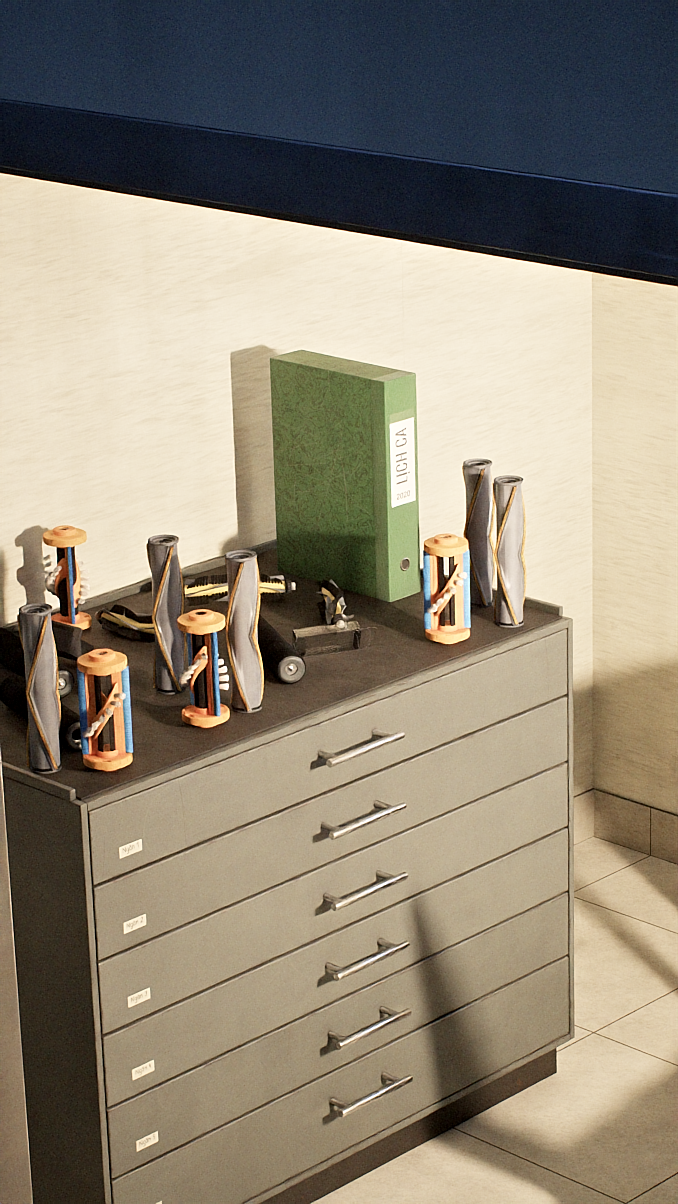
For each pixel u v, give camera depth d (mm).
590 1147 4627
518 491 4483
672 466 5416
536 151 1331
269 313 4872
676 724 5569
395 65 1379
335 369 4647
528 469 5425
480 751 4501
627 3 1273
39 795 3992
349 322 5010
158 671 4309
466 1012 4611
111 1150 4113
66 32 1539
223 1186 4294
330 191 1430
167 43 1486
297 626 4584
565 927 4747
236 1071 4262
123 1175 4144
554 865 4692
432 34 1357
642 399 5426
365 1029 4386
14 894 4093
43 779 3981
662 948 5300
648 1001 5102
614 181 1303
